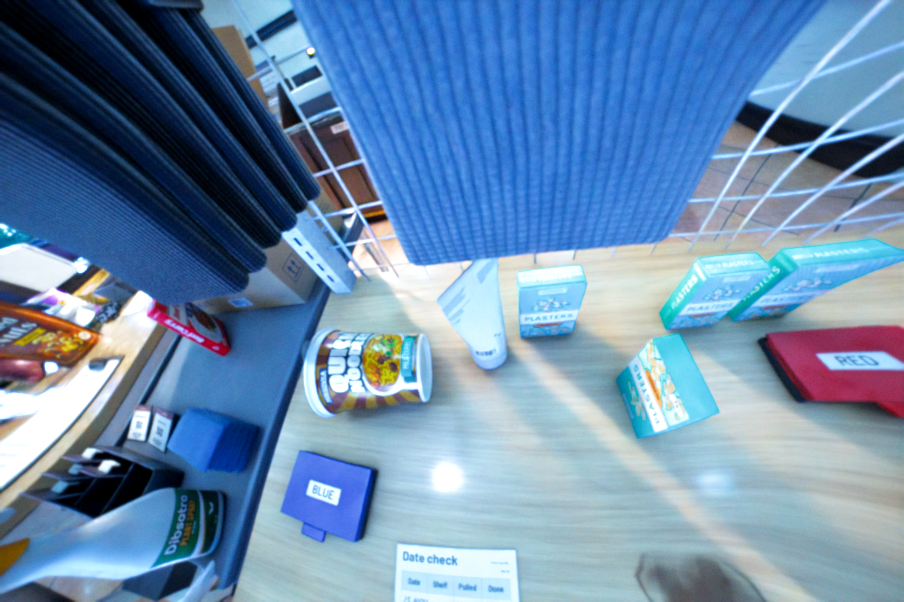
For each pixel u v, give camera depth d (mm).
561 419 230
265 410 383
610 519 178
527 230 71
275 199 129
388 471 244
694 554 150
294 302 496
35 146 56
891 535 136
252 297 495
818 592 131
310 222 319
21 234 4068
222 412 404
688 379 144
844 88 1247
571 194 60
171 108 78
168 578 725
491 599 168
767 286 183
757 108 1598
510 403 251
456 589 176
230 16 2248
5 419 525
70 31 61
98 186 64
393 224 75
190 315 444
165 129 80
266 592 203
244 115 109
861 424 161
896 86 1135
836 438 160
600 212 63
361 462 255
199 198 90
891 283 204
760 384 191
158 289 118
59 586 1123
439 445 246
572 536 179
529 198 63
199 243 93
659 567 152
